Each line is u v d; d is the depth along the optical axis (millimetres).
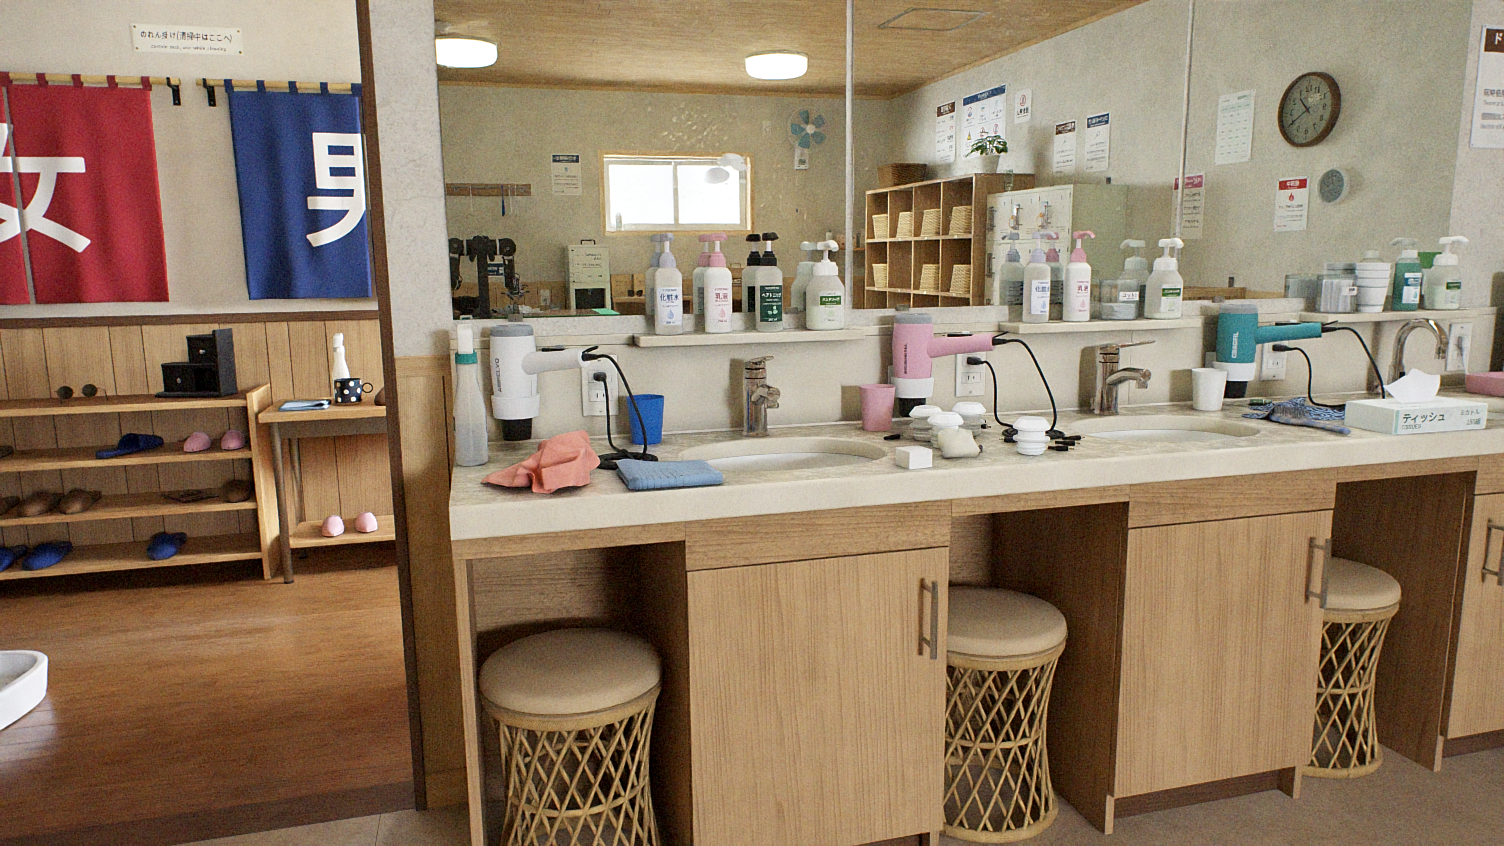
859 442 1912
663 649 1815
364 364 3729
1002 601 1967
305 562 3665
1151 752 1872
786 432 2008
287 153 3487
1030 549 2101
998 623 1857
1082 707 1946
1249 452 1798
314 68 3527
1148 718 1857
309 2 3489
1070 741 1994
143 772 2170
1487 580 2038
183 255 3508
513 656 1729
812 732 1669
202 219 3507
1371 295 2367
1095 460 1715
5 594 3345
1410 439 1896
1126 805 1952
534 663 1692
